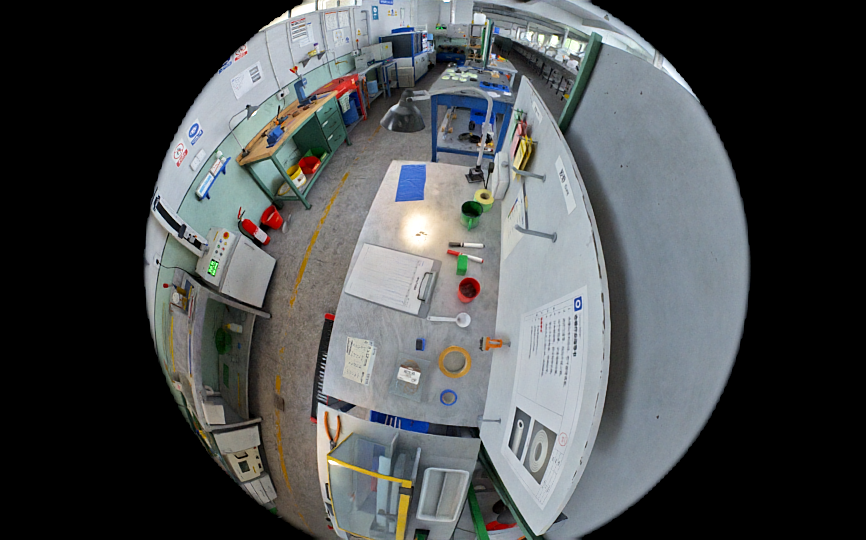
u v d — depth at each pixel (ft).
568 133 1.722
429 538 0.768
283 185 5.471
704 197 0.293
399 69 8.704
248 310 3.430
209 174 2.049
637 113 0.627
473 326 2.236
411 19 7.579
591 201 1.413
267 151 3.204
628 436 0.485
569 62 7.973
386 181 3.010
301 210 5.774
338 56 4.876
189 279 1.804
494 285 2.428
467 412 1.857
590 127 1.276
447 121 6.590
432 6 6.770
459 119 6.953
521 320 1.241
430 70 12.151
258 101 2.714
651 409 0.439
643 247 0.818
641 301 0.793
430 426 3.179
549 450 0.502
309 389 3.762
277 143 3.347
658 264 0.685
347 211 5.754
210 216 2.706
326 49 3.855
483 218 2.790
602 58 0.659
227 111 1.683
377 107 8.700
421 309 2.278
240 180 3.588
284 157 5.307
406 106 1.607
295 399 3.577
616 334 0.955
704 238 0.336
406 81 9.649
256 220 4.827
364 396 1.866
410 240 2.613
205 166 1.901
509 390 1.140
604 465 0.496
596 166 1.295
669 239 0.600
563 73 8.922
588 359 0.526
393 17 5.784
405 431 1.637
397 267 2.451
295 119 3.822
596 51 0.649
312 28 2.028
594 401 0.418
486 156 6.114
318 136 5.278
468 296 2.210
